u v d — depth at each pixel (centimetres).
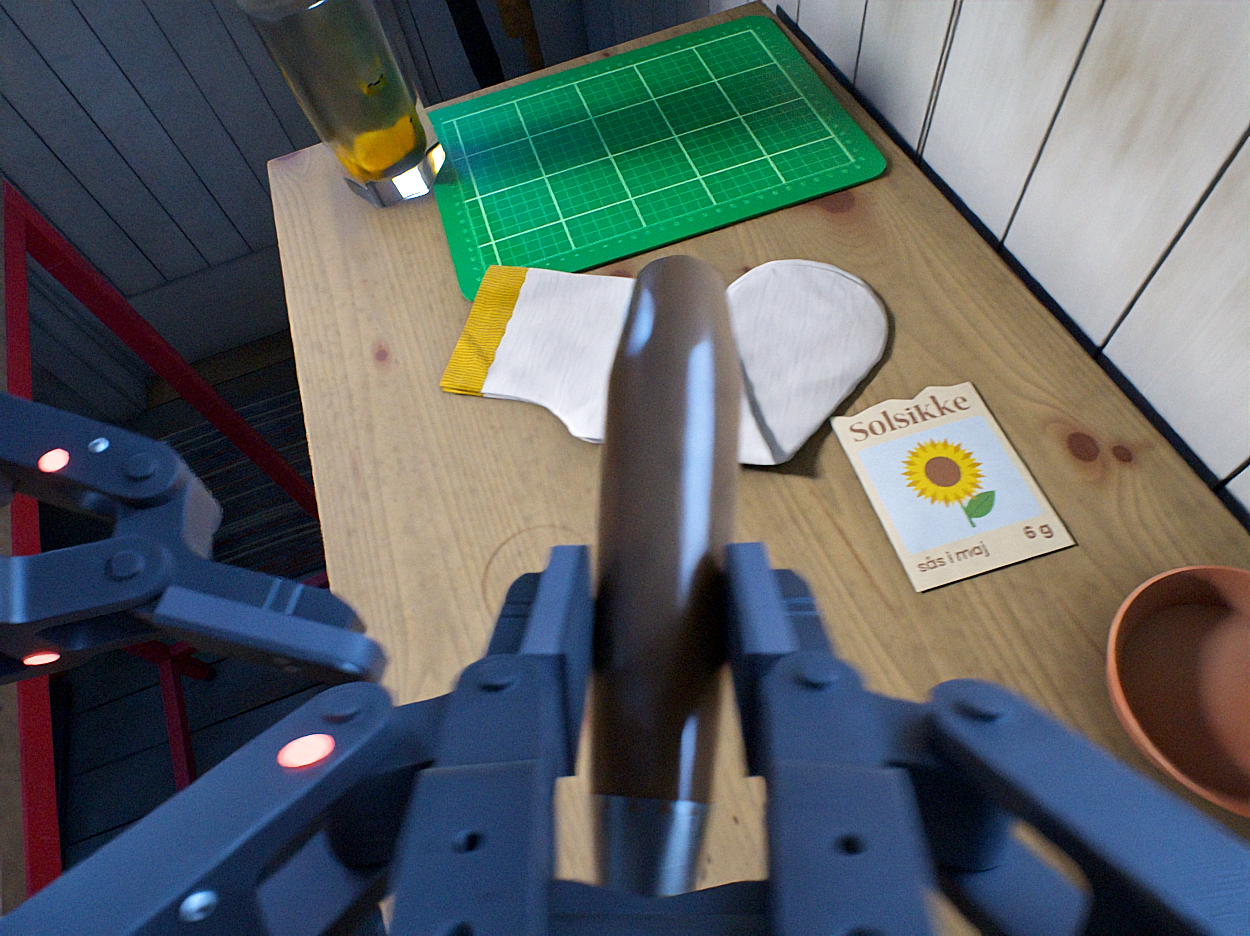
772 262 45.9
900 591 34.9
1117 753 30.3
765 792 9.8
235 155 137.0
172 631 12.9
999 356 40.7
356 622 13.7
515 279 47.2
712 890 6.7
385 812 8.9
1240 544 33.9
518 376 43.6
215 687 130.6
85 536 150.6
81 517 153.1
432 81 128.7
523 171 53.2
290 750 8.3
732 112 53.6
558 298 46.2
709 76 56.2
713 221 48.3
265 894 8.8
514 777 7.2
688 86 55.8
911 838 6.3
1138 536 34.7
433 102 131.8
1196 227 32.9
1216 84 29.7
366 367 46.0
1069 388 39.2
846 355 41.5
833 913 5.7
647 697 12.5
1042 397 39.1
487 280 47.4
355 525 40.4
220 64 123.8
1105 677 31.8
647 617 12.9
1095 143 36.5
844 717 8.5
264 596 13.3
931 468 37.5
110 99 122.3
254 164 139.5
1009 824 8.5
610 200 50.5
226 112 130.3
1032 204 42.2
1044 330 41.2
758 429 39.0
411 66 124.3
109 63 118.1
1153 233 35.2
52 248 64.2
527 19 96.5
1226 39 28.7
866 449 38.6
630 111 55.2
